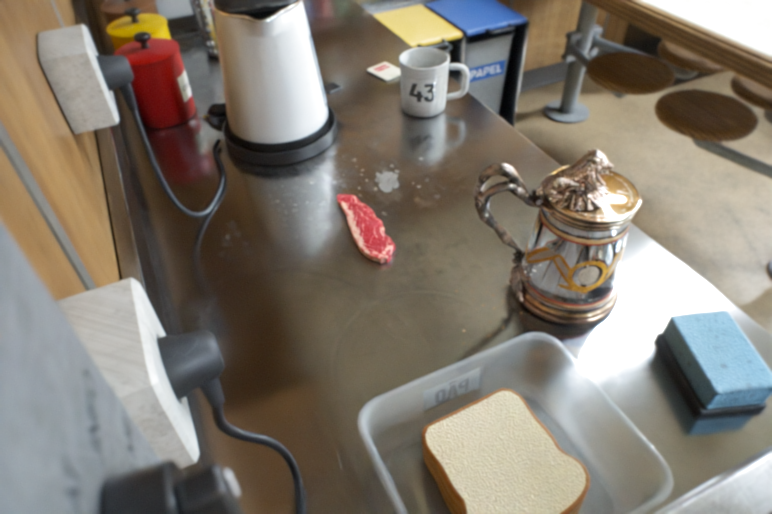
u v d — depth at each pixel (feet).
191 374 0.992
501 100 7.925
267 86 2.525
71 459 0.385
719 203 7.028
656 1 5.448
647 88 6.266
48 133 1.501
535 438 1.524
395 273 2.193
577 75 8.192
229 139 2.823
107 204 2.126
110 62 1.888
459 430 1.548
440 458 1.491
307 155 2.767
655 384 1.795
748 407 1.697
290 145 2.730
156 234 2.409
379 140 2.893
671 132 8.241
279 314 2.059
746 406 1.697
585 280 1.851
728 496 0.924
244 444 1.690
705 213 6.898
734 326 1.787
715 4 5.346
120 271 1.888
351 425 1.725
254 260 2.272
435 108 3.008
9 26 1.482
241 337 1.987
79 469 0.394
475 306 2.057
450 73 7.147
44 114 1.537
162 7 3.814
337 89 3.039
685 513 0.907
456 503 1.440
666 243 6.533
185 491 0.410
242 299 2.119
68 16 3.134
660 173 7.522
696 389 1.714
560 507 1.389
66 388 0.426
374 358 1.903
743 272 6.159
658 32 5.285
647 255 2.220
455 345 1.932
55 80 1.752
